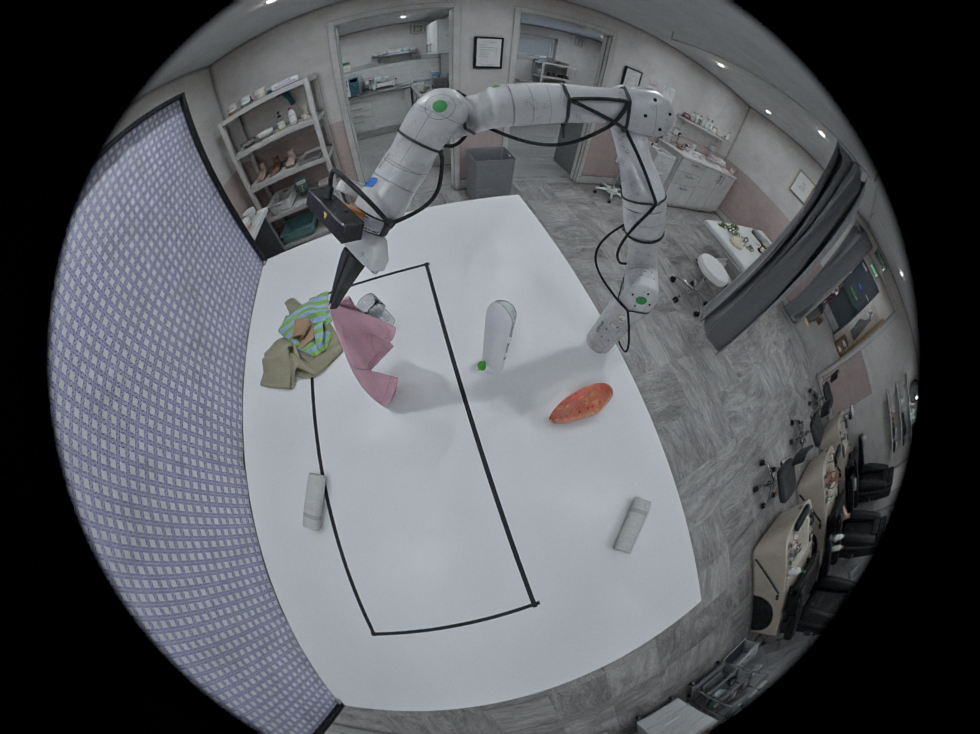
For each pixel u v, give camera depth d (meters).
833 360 2.045
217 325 0.616
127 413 0.190
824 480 0.864
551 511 0.624
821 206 0.404
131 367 0.224
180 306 0.429
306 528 0.556
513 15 0.877
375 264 0.351
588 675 0.798
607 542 0.582
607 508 0.624
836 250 0.941
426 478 0.651
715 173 2.215
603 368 0.804
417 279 0.922
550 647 0.436
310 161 1.495
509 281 0.931
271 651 0.240
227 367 0.649
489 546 0.581
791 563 0.597
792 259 0.813
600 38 2.049
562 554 0.572
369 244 0.339
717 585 1.004
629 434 0.716
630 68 1.326
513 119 0.266
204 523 0.332
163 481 0.252
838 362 1.359
